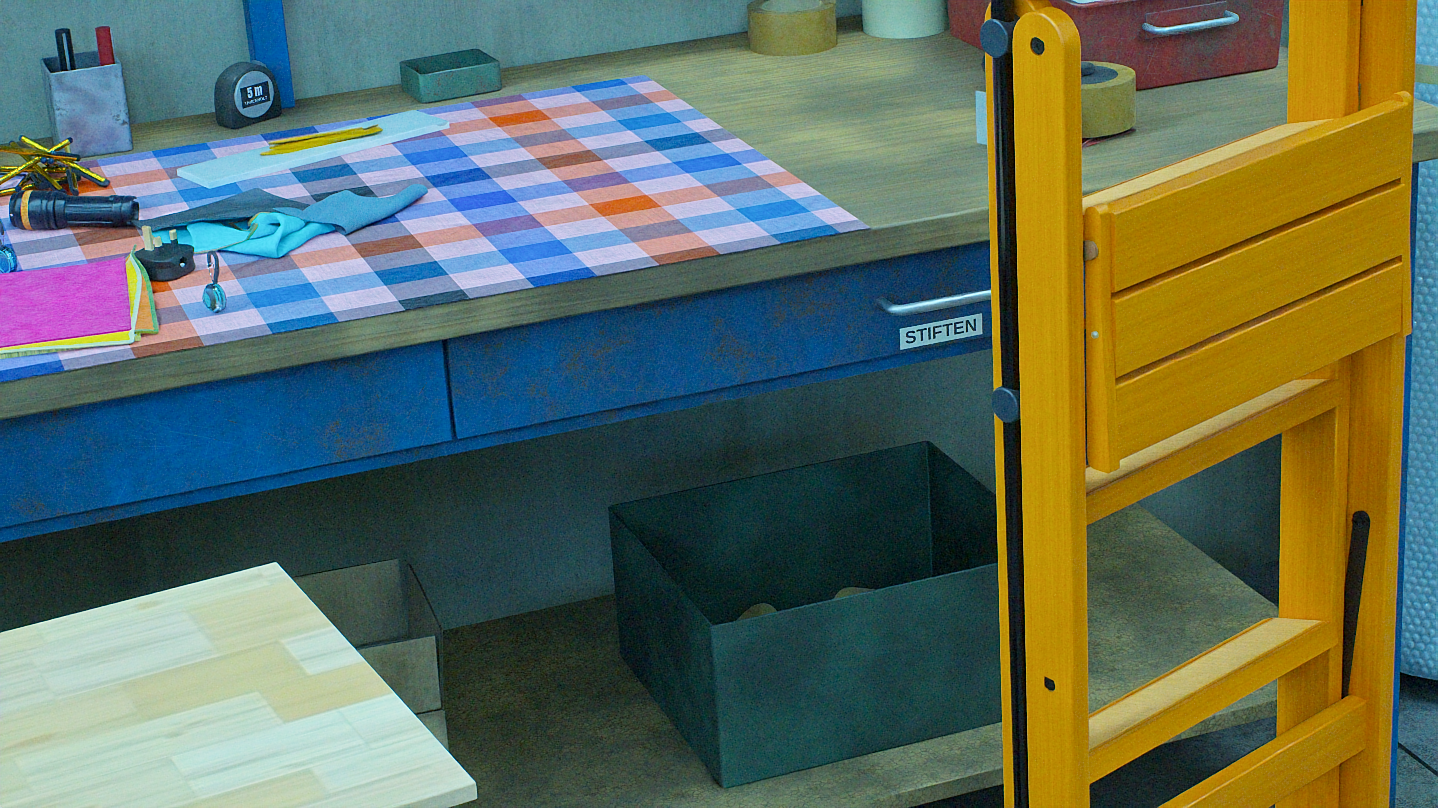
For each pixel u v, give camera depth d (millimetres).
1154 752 3398
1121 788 3320
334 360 2456
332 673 1873
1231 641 2476
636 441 3462
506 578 3462
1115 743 2280
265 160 2879
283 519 3325
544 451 3420
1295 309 2208
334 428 2478
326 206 2694
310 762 1756
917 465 3308
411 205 2722
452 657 3276
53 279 2541
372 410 2486
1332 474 2415
